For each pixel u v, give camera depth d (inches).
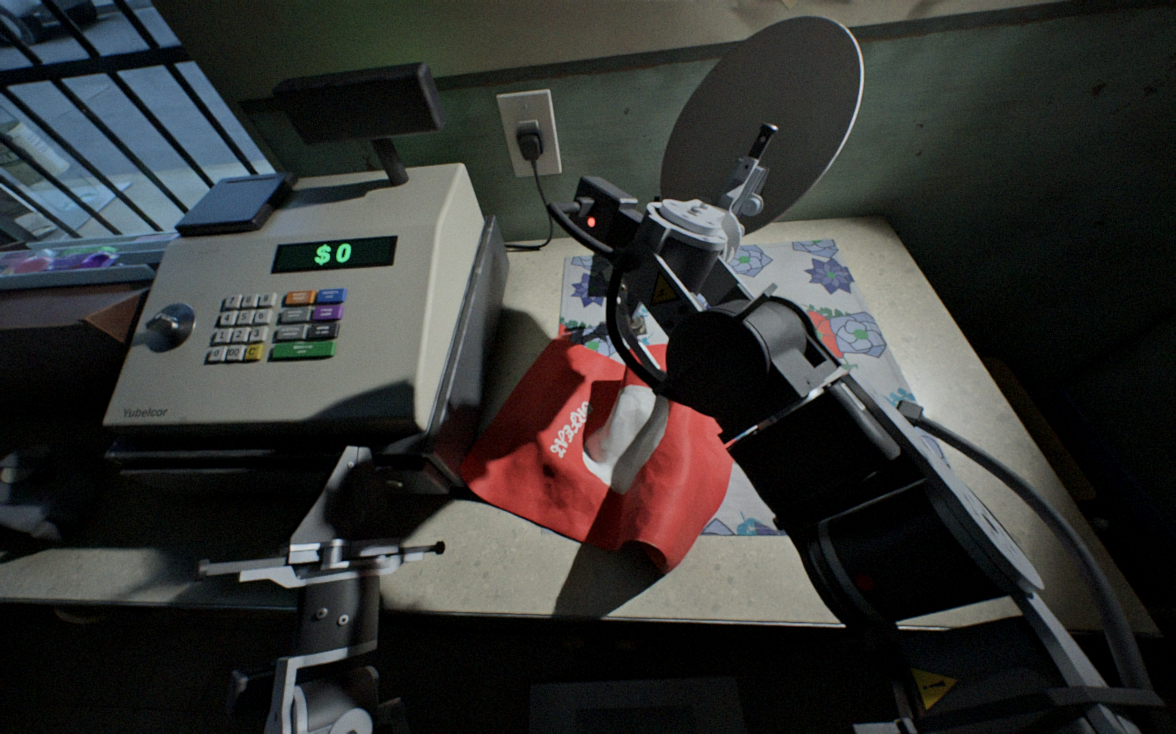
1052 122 22.12
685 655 43.78
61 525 19.45
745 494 17.49
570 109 22.41
